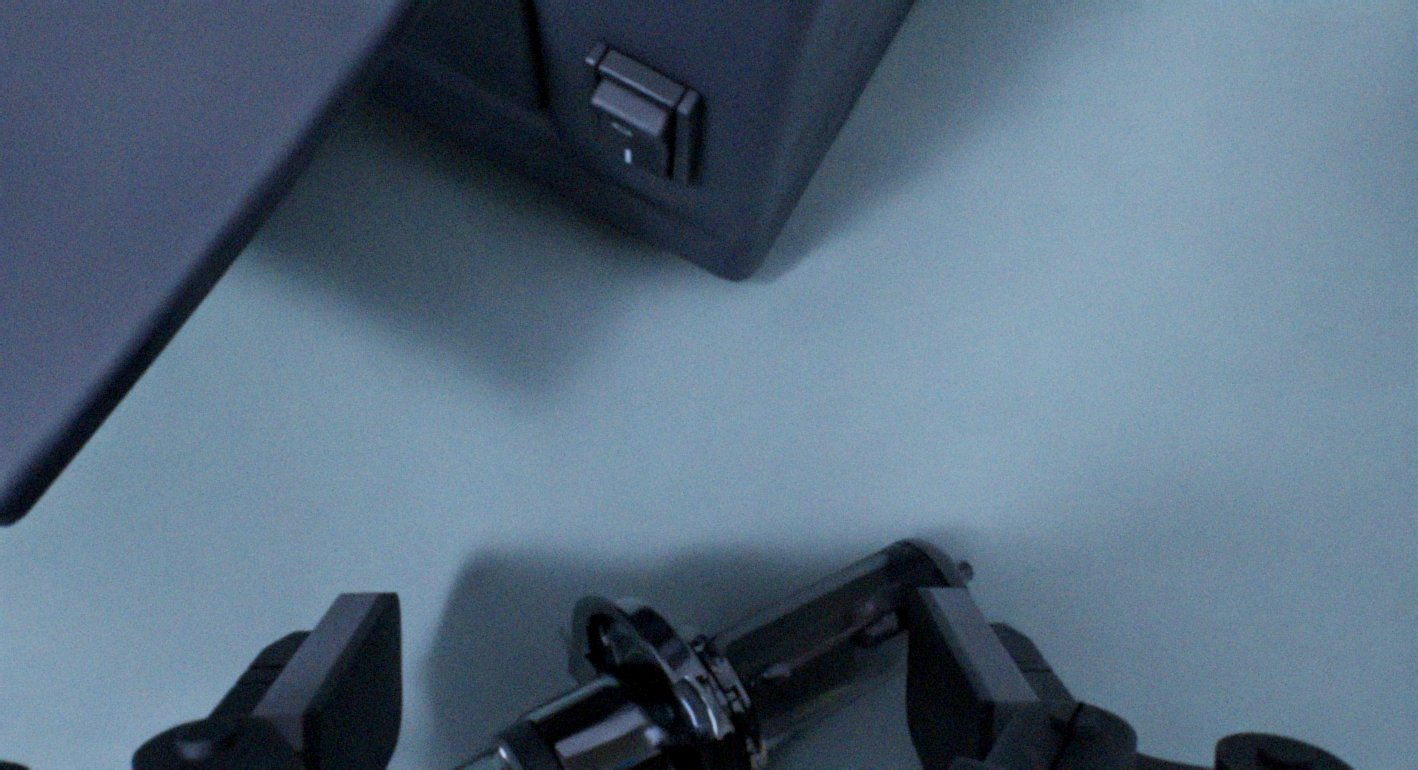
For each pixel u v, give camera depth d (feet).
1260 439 0.678
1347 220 0.723
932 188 0.708
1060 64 0.739
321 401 0.639
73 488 0.616
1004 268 0.696
